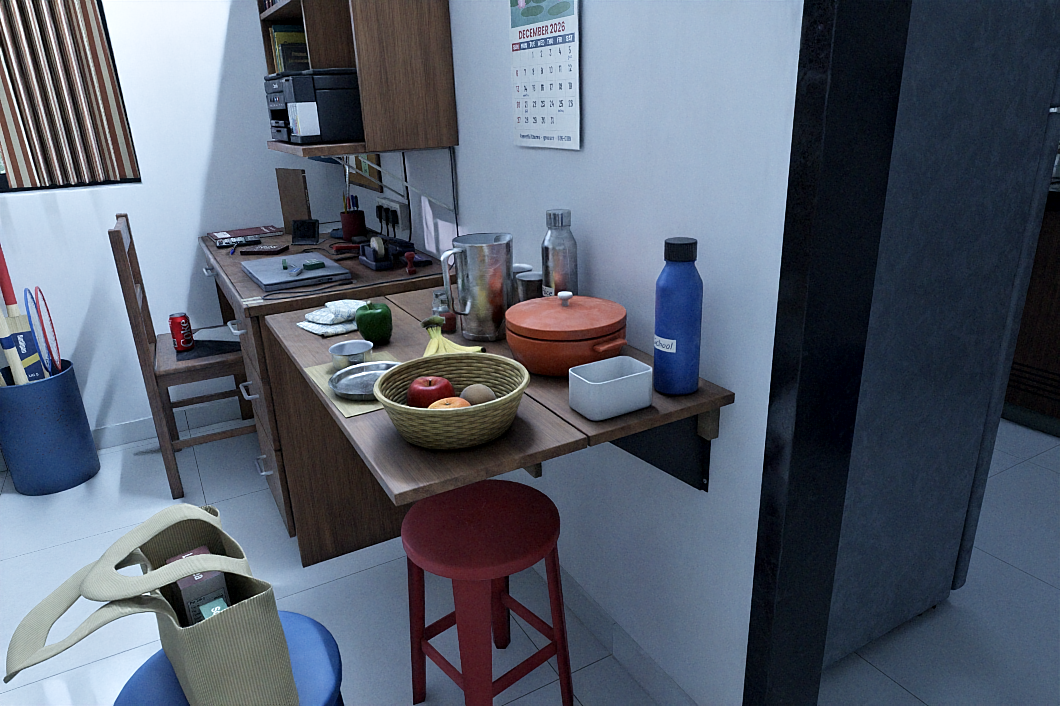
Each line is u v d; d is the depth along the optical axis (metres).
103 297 2.536
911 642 1.593
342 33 2.022
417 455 0.934
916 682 1.486
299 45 2.401
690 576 1.289
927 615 1.672
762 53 0.916
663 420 1.028
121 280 2.046
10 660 0.814
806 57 0.851
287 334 1.452
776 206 0.946
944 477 1.477
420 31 1.673
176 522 0.919
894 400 1.304
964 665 1.525
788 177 0.910
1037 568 1.816
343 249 2.120
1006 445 2.430
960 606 1.696
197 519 0.935
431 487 0.866
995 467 2.295
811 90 0.854
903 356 1.277
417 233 2.209
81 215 2.433
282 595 1.829
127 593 0.806
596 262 1.355
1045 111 1.274
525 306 1.233
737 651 1.211
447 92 1.746
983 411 1.477
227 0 2.461
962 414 1.439
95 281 2.510
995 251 1.325
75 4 2.274
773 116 0.920
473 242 1.393
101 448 2.665
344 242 2.387
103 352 2.587
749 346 1.042
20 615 1.795
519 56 1.432
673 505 1.291
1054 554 1.867
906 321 1.251
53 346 2.358
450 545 1.248
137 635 1.710
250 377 1.986
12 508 2.288
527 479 1.843
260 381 1.769
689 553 1.277
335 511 1.931
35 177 2.341
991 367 1.441
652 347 1.252
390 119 1.698
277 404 1.768
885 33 0.853
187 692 0.917
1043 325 2.403
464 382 1.077
